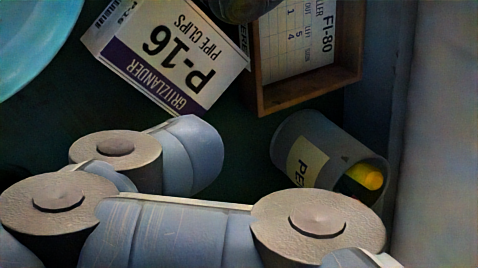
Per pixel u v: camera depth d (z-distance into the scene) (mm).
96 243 68
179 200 75
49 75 412
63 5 374
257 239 67
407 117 539
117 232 69
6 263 65
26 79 375
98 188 76
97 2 404
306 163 513
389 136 533
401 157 569
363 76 536
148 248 68
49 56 375
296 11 488
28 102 414
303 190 77
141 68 401
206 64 427
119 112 456
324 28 513
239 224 69
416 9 469
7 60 380
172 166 114
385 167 512
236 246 67
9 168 432
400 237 618
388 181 520
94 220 70
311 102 559
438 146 514
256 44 448
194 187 122
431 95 500
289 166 535
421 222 575
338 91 571
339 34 527
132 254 68
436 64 482
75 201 72
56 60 410
